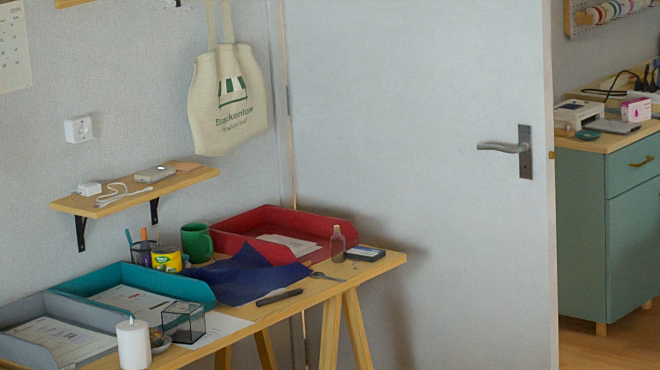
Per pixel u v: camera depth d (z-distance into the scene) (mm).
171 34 4453
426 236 4633
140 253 4481
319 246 4557
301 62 4772
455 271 4597
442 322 4678
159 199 4507
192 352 3888
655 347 5558
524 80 4275
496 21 4285
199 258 4484
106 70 4293
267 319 4076
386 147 4644
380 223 4734
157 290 4290
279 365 4992
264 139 4797
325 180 4831
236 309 4142
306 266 4408
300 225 4694
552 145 4311
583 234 5590
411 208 4643
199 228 4535
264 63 4751
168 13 4433
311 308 5009
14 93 4072
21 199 4137
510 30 4263
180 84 4506
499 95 4341
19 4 4038
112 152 4350
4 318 4083
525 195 4370
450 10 4373
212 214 4675
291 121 4859
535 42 4222
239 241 4503
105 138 4324
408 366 4809
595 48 6117
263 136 4792
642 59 6394
